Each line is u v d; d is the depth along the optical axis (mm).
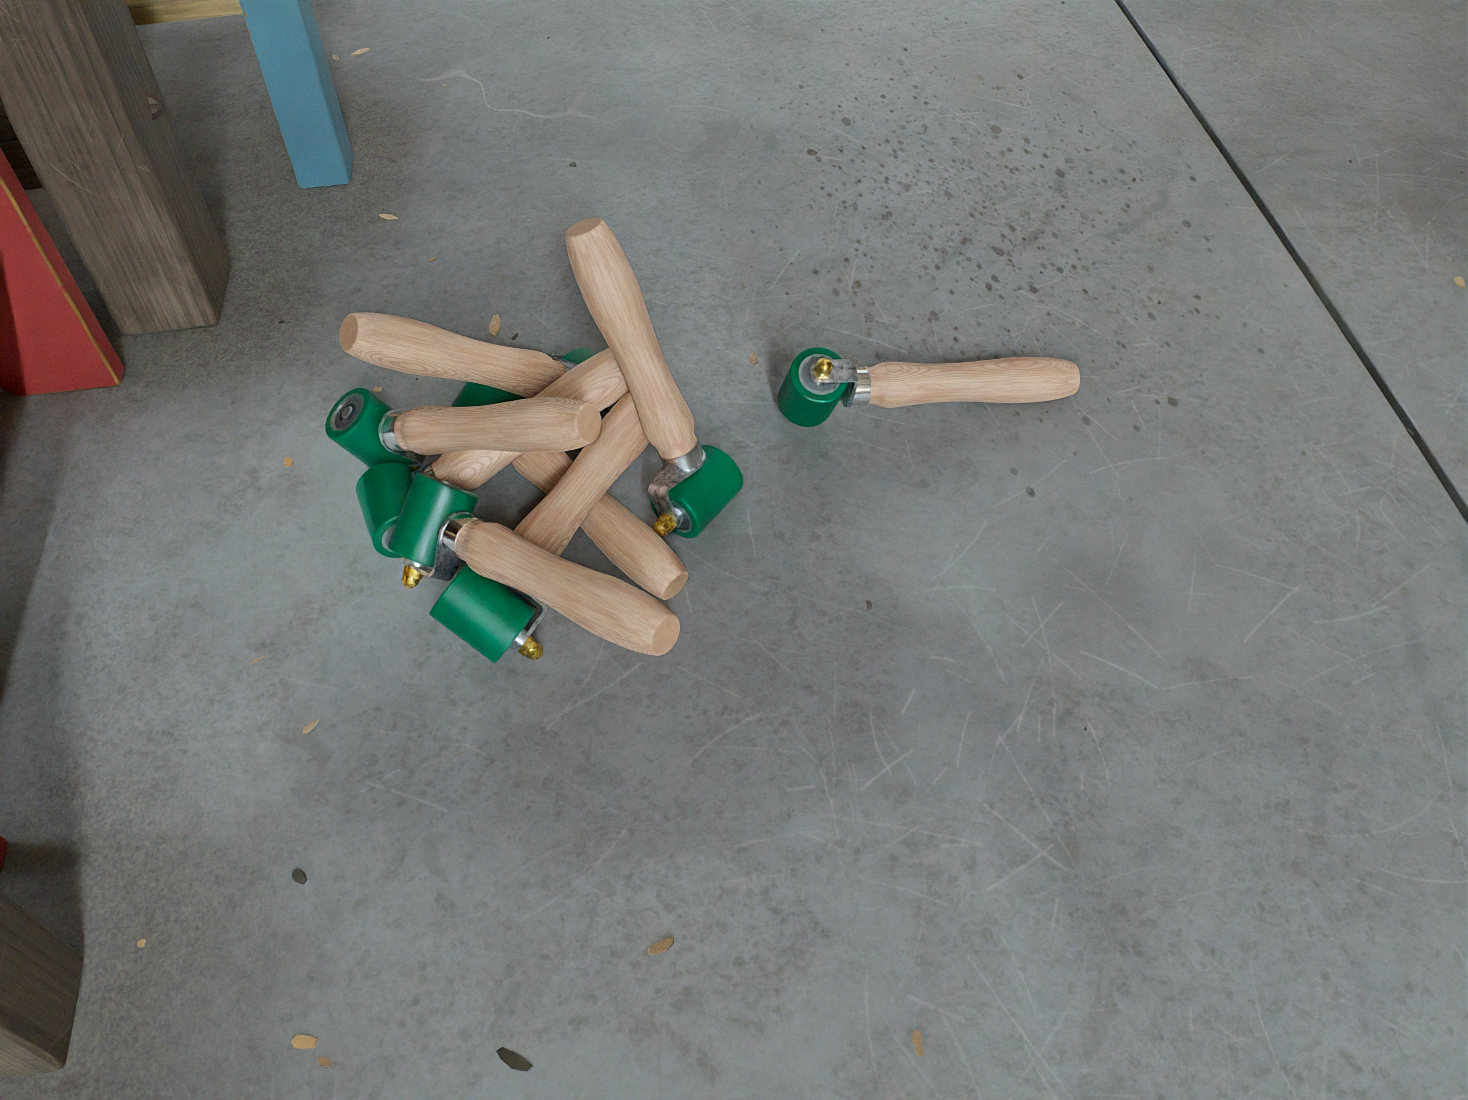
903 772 595
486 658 637
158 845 571
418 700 621
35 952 492
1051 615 653
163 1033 515
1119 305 811
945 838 573
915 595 661
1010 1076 504
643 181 899
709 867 564
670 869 564
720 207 879
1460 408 750
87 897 554
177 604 659
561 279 829
